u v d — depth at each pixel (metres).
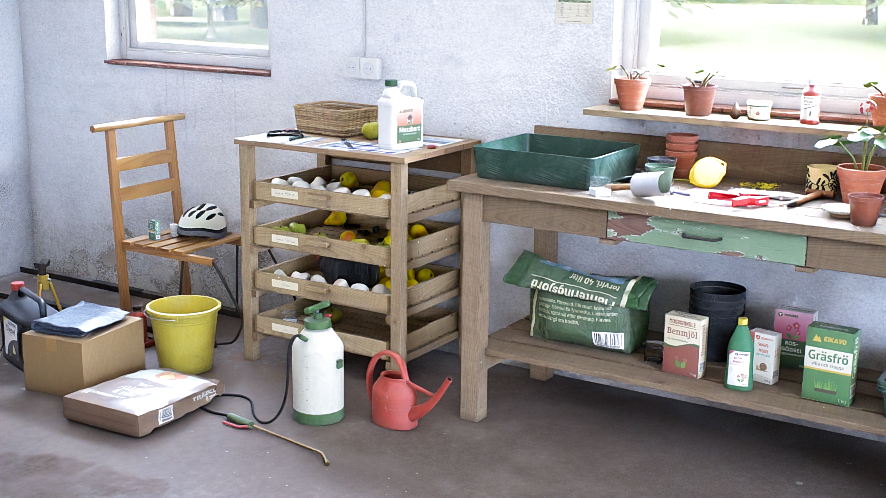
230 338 5.283
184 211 5.785
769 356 3.996
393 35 4.981
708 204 3.849
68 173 6.158
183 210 5.787
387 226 4.511
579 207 4.000
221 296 5.763
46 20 6.033
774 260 3.687
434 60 4.901
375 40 5.032
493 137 4.825
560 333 4.387
